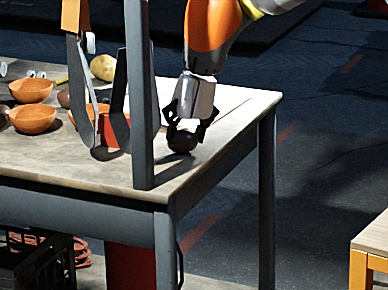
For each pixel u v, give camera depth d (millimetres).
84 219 2555
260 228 3129
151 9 6709
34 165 2573
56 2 6915
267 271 3171
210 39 2469
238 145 2935
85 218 2552
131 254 2950
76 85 2534
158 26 6354
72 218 2569
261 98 2970
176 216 2618
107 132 2654
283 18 6456
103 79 3102
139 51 2299
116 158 2601
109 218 2523
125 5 2273
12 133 2768
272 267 3176
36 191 2586
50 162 2587
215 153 2622
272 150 3032
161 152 2630
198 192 2723
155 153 2625
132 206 2482
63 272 3150
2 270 2891
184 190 2641
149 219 2475
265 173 3057
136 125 2368
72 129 2785
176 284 2538
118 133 2486
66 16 2448
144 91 2334
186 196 2657
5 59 3347
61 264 3138
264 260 3162
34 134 2752
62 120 2846
